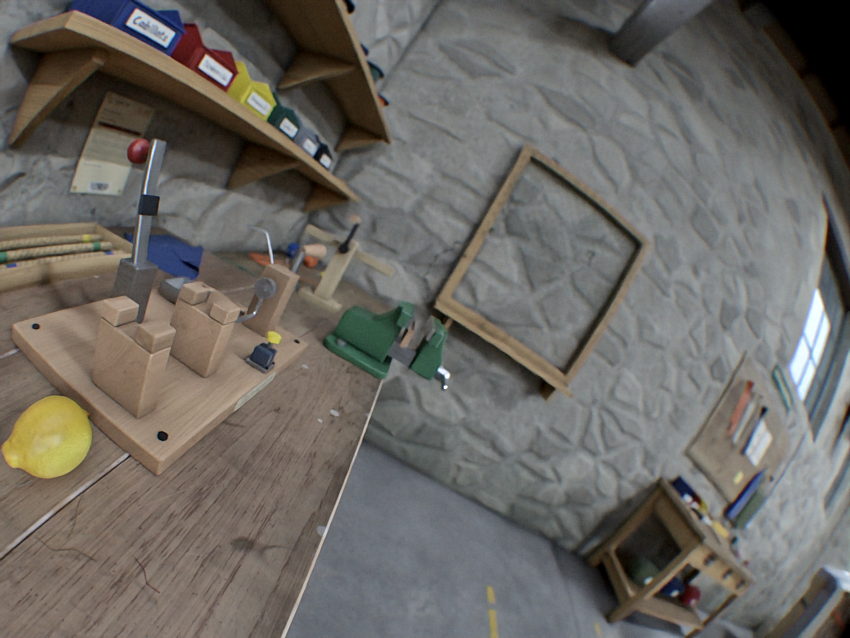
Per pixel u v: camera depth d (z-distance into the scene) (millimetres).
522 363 1636
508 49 1218
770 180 813
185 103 541
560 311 1654
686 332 1457
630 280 1448
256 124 588
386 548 1454
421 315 1841
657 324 1508
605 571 2035
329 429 408
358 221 997
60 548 144
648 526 1886
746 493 1476
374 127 1349
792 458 1254
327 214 1774
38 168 378
